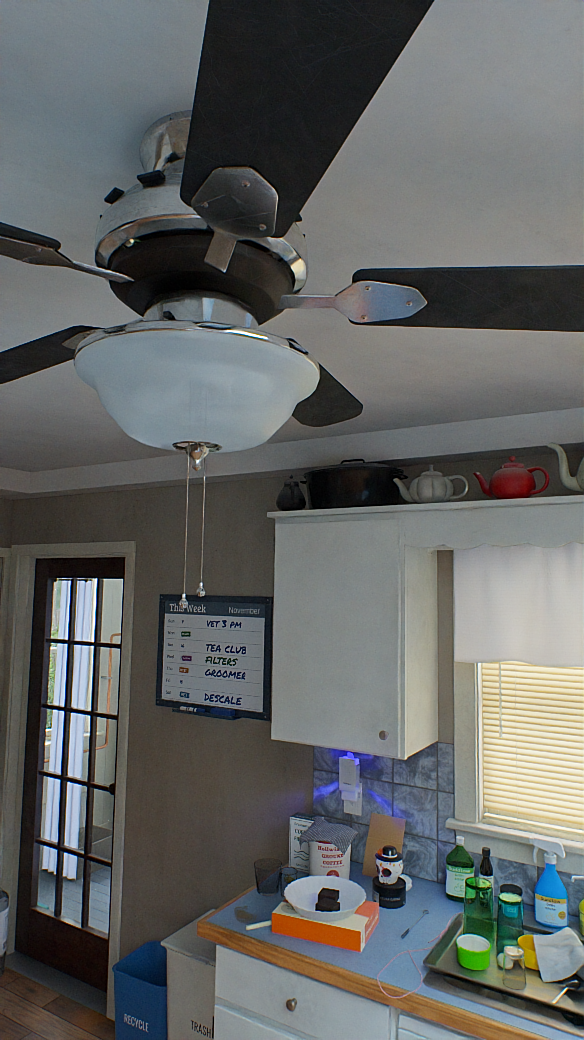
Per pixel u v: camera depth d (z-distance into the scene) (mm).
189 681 2863
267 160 572
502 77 735
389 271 797
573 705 2095
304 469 2563
